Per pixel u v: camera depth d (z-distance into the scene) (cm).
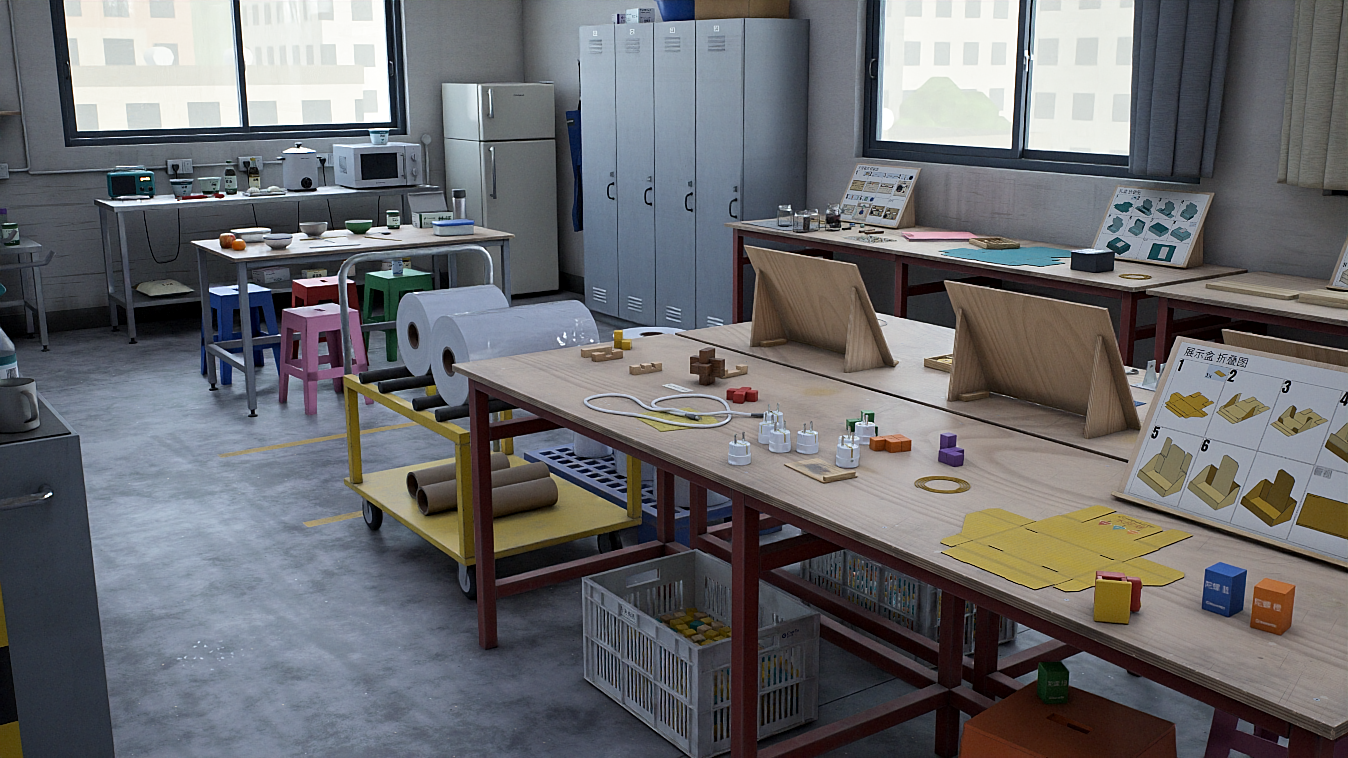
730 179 688.6
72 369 697.8
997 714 231.9
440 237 649.4
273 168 853.6
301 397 637.5
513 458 479.1
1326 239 477.8
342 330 444.9
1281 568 205.3
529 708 328.7
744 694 262.4
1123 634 181.7
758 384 324.2
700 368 320.3
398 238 646.1
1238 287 452.3
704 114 699.6
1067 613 188.7
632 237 773.2
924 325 396.6
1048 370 293.7
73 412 611.1
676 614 352.0
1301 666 171.9
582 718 323.6
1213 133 497.2
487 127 862.4
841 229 627.1
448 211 701.7
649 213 755.2
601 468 481.6
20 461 241.7
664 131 731.9
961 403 305.5
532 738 314.1
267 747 310.3
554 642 366.3
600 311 814.3
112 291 792.4
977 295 296.7
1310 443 215.2
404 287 714.4
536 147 886.0
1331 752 163.6
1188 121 498.9
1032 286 591.5
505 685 341.0
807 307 356.9
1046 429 283.6
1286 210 488.7
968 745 228.7
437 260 863.6
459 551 384.1
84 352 739.2
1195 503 226.4
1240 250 506.1
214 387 652.7
